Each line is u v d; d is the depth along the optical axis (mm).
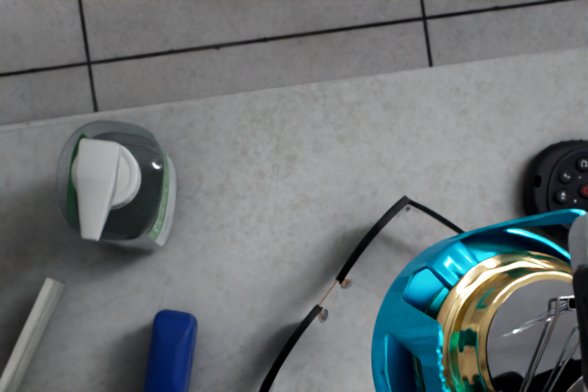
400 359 547
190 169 849
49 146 846
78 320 849
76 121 846
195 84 1741
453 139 855
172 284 851
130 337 850
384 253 855
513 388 503
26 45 1733
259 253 852
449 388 514
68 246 848
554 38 1756
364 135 853
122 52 1737
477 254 559
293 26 1744
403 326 511
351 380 856
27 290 848
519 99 855
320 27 1745
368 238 811
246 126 850
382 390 532
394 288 535
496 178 856
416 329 500
